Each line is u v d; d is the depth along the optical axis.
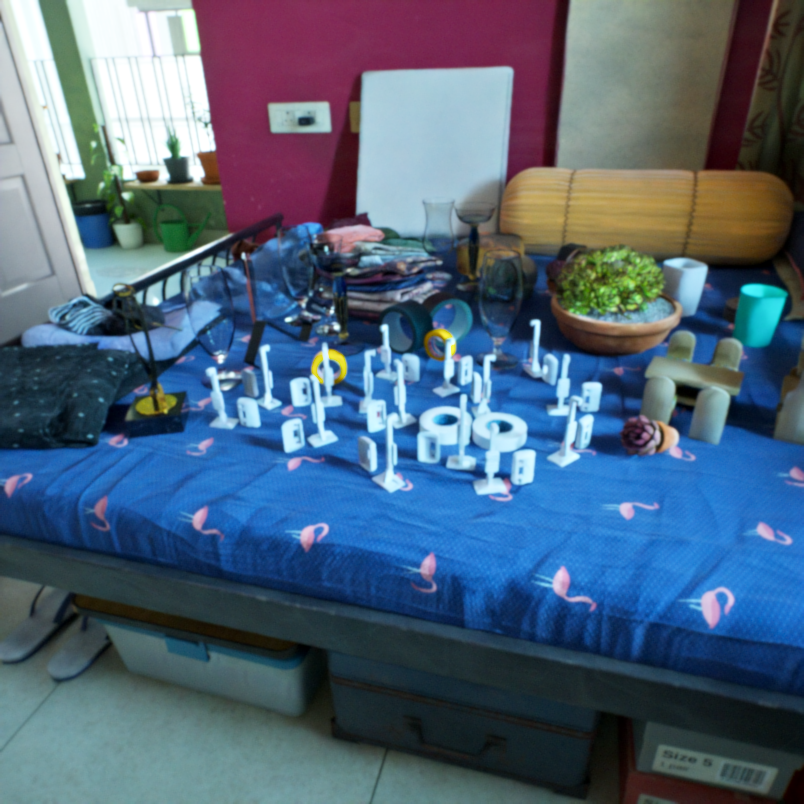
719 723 0.644
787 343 1.161
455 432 0.876
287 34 1.906
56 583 0.865
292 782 0.922
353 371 1.106
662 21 1.600
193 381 1.088
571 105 1.747
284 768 0.941
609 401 0.983
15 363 1.022
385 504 0.766
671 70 1.645
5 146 2.291
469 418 0.909
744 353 1.127
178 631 0.915
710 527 0.707
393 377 1.071
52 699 1.057
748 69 1.634
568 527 0.716
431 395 1.017
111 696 1.058
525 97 1.809
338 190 2.098
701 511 0.734
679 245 1.559
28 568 0.867
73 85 3.536
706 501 0.750
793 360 1.096
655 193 1.540
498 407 0.975
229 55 1.984
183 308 1.256
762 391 0.998
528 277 1.342
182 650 0.976
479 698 0.838
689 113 1.680
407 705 0.888
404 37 1.821
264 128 2.066
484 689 0.827
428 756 0.936
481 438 0.868
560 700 0.695
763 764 0.752
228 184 2.198
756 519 0.720
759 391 0.998
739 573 0.639
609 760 0.938
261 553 0.747
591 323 1.073
